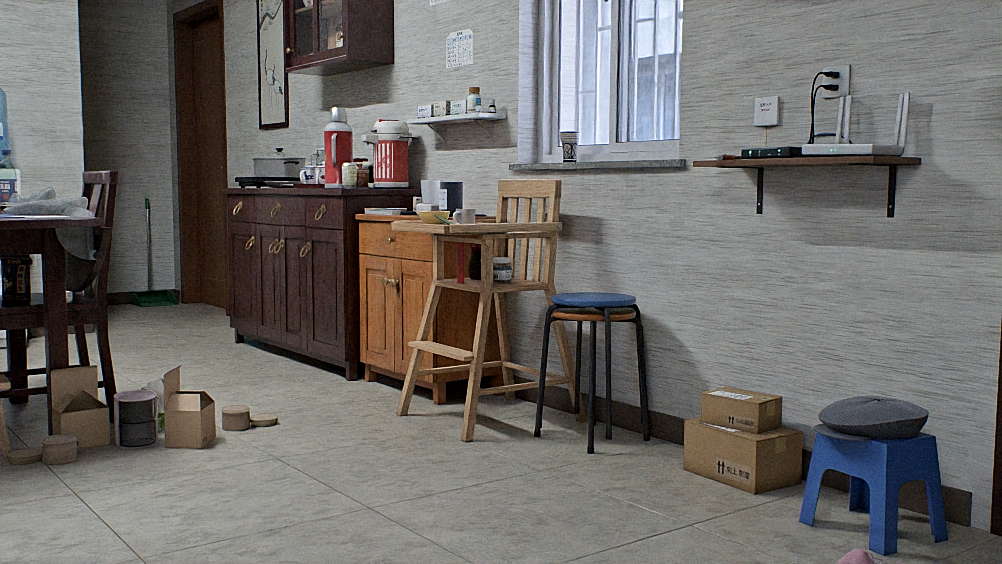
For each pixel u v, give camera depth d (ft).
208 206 23.231
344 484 9.340
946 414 8.413
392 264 13.363
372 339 13.948
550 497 8.979
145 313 21.925
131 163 23.514
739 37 9.957
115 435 10.735
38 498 8.895
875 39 8.754
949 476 8.423
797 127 9.457
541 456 10.356
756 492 9.105
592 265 11.925
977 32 8.027
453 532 8.052
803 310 9.515
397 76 15.335
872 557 7.189
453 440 10.995
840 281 9.169
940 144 8.325
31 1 17.949
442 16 14.238
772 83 9.663
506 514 8.504
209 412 10.866
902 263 8.660
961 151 8.184
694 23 10.423
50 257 10.713
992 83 7.951
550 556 7.539
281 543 7.787
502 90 13.183
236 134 20.677
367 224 13.862
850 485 8.599
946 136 8.279
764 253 9.851
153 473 9.677
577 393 11.633
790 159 8.682
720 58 10.167
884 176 8.753
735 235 10.133
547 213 12.561
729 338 10.272
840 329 9.198
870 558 7.186
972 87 8.082
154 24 23.577
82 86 22.719
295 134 18.389
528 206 12.067
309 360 16.051
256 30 19.552
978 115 8.055
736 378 10.226
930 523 8.078
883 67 8.706
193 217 23.760
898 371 8.748
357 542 7.815
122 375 14.700
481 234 11.067
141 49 23.442
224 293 22.707
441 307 12.683
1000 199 7.949
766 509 8.686
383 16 15.194
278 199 15.760
